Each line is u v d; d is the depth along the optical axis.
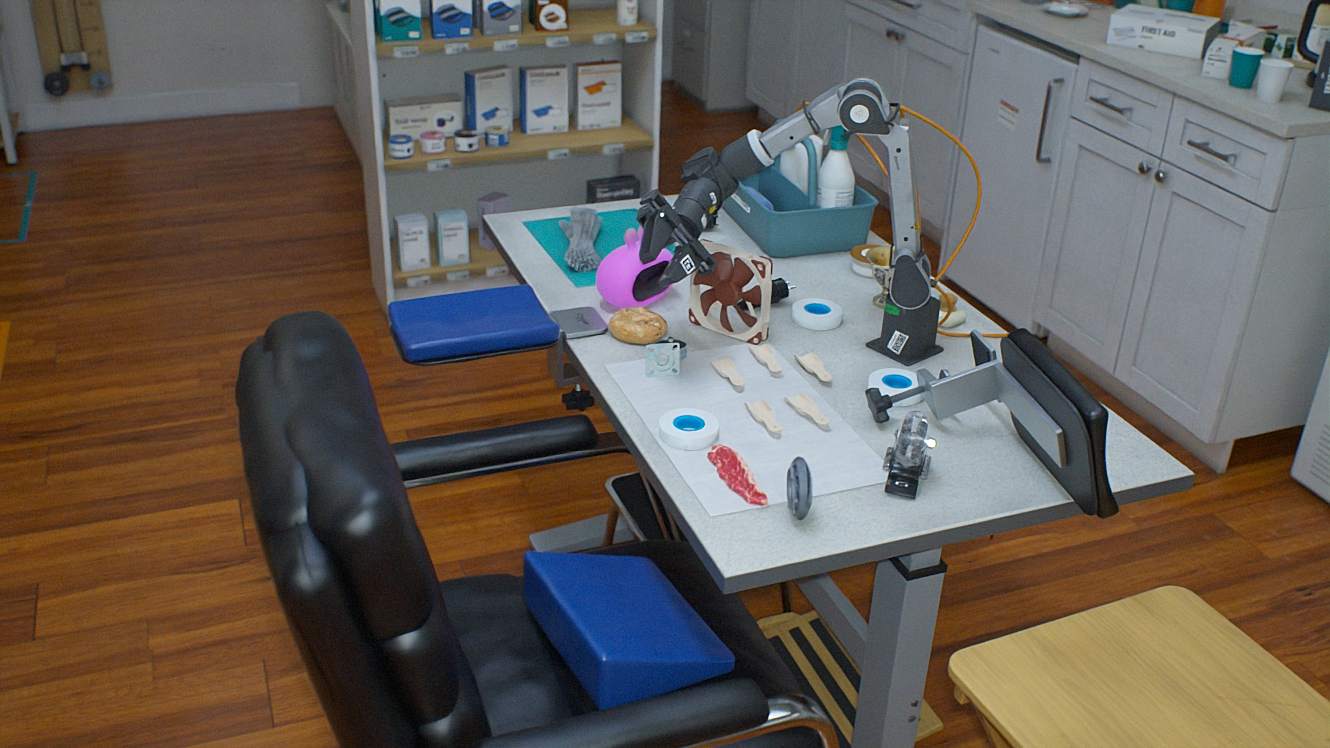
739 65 5.542
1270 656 1.494
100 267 3.961
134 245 4.123
